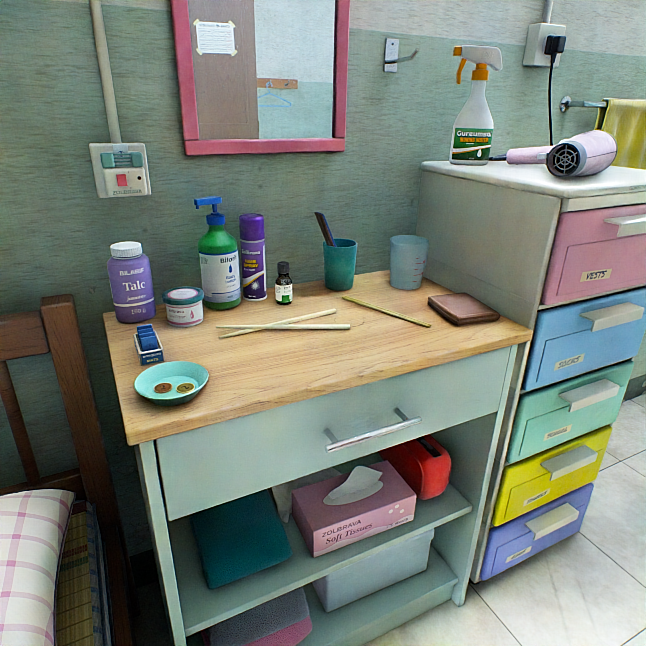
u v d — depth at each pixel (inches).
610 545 52.79
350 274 39.49
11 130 29.08
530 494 43.27
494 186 35.53
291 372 27.65
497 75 43.42
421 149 42.75
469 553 42.83
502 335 32.69
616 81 50.44
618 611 45.86
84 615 27.84
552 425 40.41
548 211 31.77
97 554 32.18
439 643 42.79
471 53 37.04
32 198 30.89
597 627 44.41
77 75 29.52
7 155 29.45
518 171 37.21
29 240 31.70
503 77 43.80
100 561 33.43
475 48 36.88
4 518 27.41
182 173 34.43
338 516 36.24
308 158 38.29
